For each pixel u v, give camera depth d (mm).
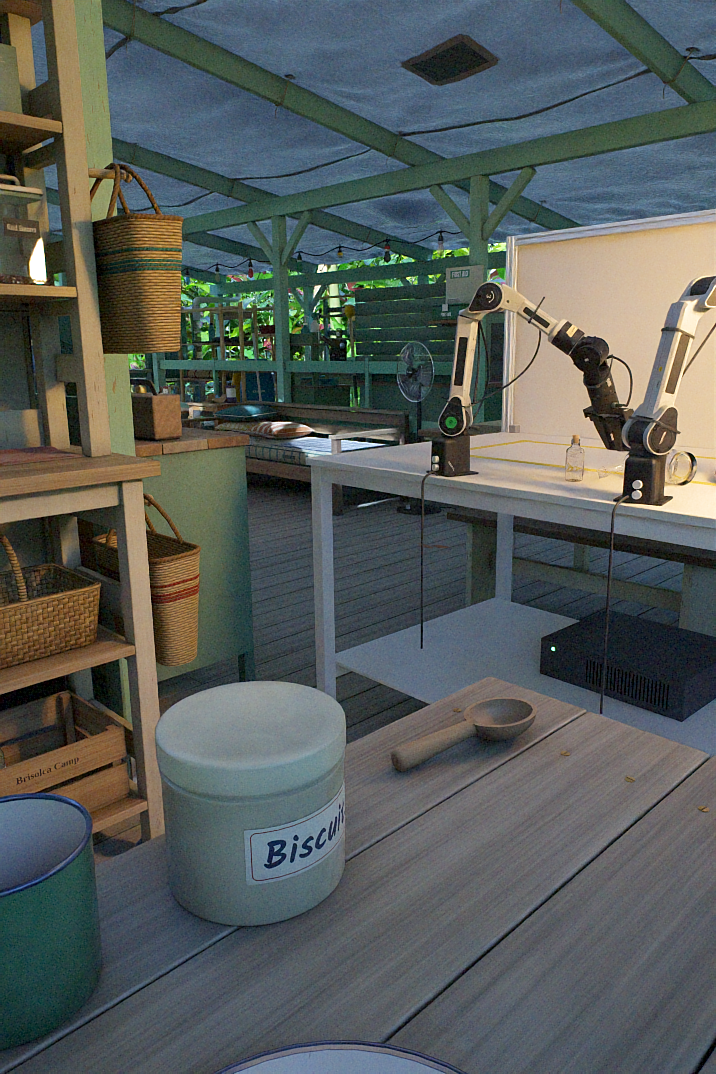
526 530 2978
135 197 6909
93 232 1592
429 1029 376
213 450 2336
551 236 2473
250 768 420
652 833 524
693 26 3506
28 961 362
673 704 1895
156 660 1766
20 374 1807
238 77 4287
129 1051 366
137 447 2151
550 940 431
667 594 2770
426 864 496
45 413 1763
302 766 431
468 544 3225
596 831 527
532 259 2563
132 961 420
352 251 8425
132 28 3827
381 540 4660
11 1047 369
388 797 570
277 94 4477
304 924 445
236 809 427
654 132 4159
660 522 1438
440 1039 371
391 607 3462
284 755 431
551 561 4172
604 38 3684
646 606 3436
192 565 1708
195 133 5266
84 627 1614
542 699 724
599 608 3417
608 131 4334
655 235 2255
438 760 620
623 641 2119
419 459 2094
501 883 477
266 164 5765
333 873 469
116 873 491
